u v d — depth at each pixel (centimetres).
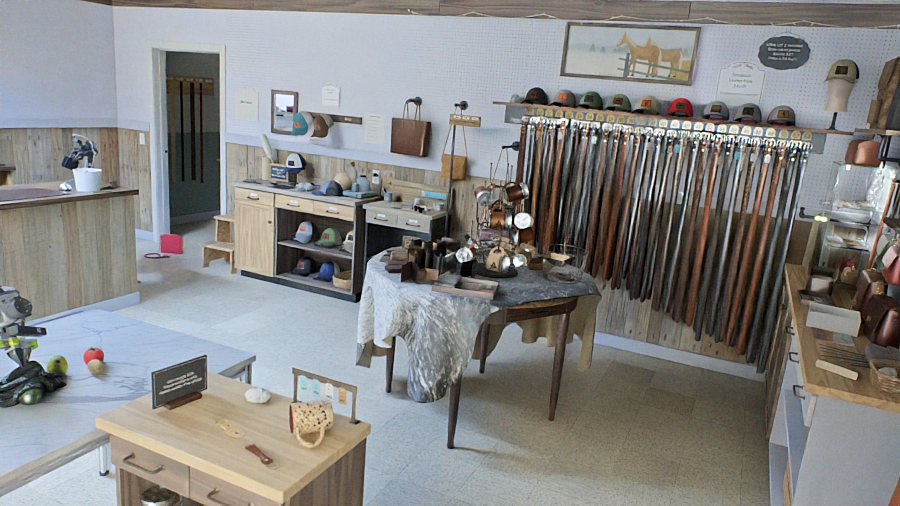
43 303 437.0
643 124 458.6
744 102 429.5
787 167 417.3
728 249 451.8
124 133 687.1
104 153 680.6
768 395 386.1
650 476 326.6
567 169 474.9
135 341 246.2
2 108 581.5
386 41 535.2
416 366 316.8
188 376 180.6
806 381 224.8
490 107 507.6
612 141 465.4
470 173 522.7
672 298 461.7
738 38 425.3
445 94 521.4
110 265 479.0
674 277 458.2
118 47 667.3
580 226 475.9
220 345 249.1
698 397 423.8
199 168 801.0
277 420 174.7
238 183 570.2
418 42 523.1
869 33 394.7
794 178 426.3
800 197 428.9
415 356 316.7
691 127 445.7
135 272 500.0
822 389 221.7
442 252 364.6
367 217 528.6
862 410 218.4
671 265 454.8
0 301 199.6
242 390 189.9
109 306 483.4
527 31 483.8
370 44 542.1
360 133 562.2
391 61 536.6
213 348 245.9
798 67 413.0
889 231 313.9
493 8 489.4
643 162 451.0
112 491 279.8
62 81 626.7
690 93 443.7
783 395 342.5
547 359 465.8
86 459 301.0
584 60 469.1
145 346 242.5
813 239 416.5
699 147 447.6
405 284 321.6
